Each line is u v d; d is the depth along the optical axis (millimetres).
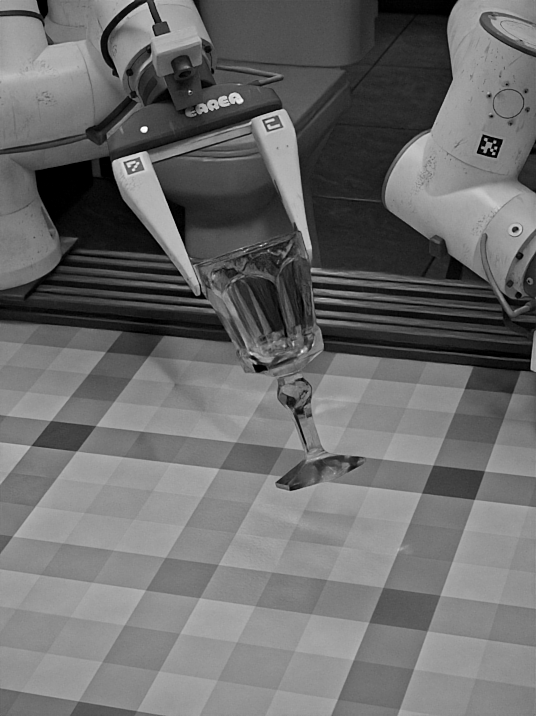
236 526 1369
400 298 1644
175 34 1251
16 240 1693
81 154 1699
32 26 1423
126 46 1322
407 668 1200
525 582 1281
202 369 1604
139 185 1269
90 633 1256
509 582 1282
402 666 1202
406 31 4957
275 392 1557
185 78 1268
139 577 1315
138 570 1323
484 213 1312
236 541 1350
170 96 1307
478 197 1318
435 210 1337
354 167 4063
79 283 1722
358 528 1357
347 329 1600
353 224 3770
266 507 1391
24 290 1694
